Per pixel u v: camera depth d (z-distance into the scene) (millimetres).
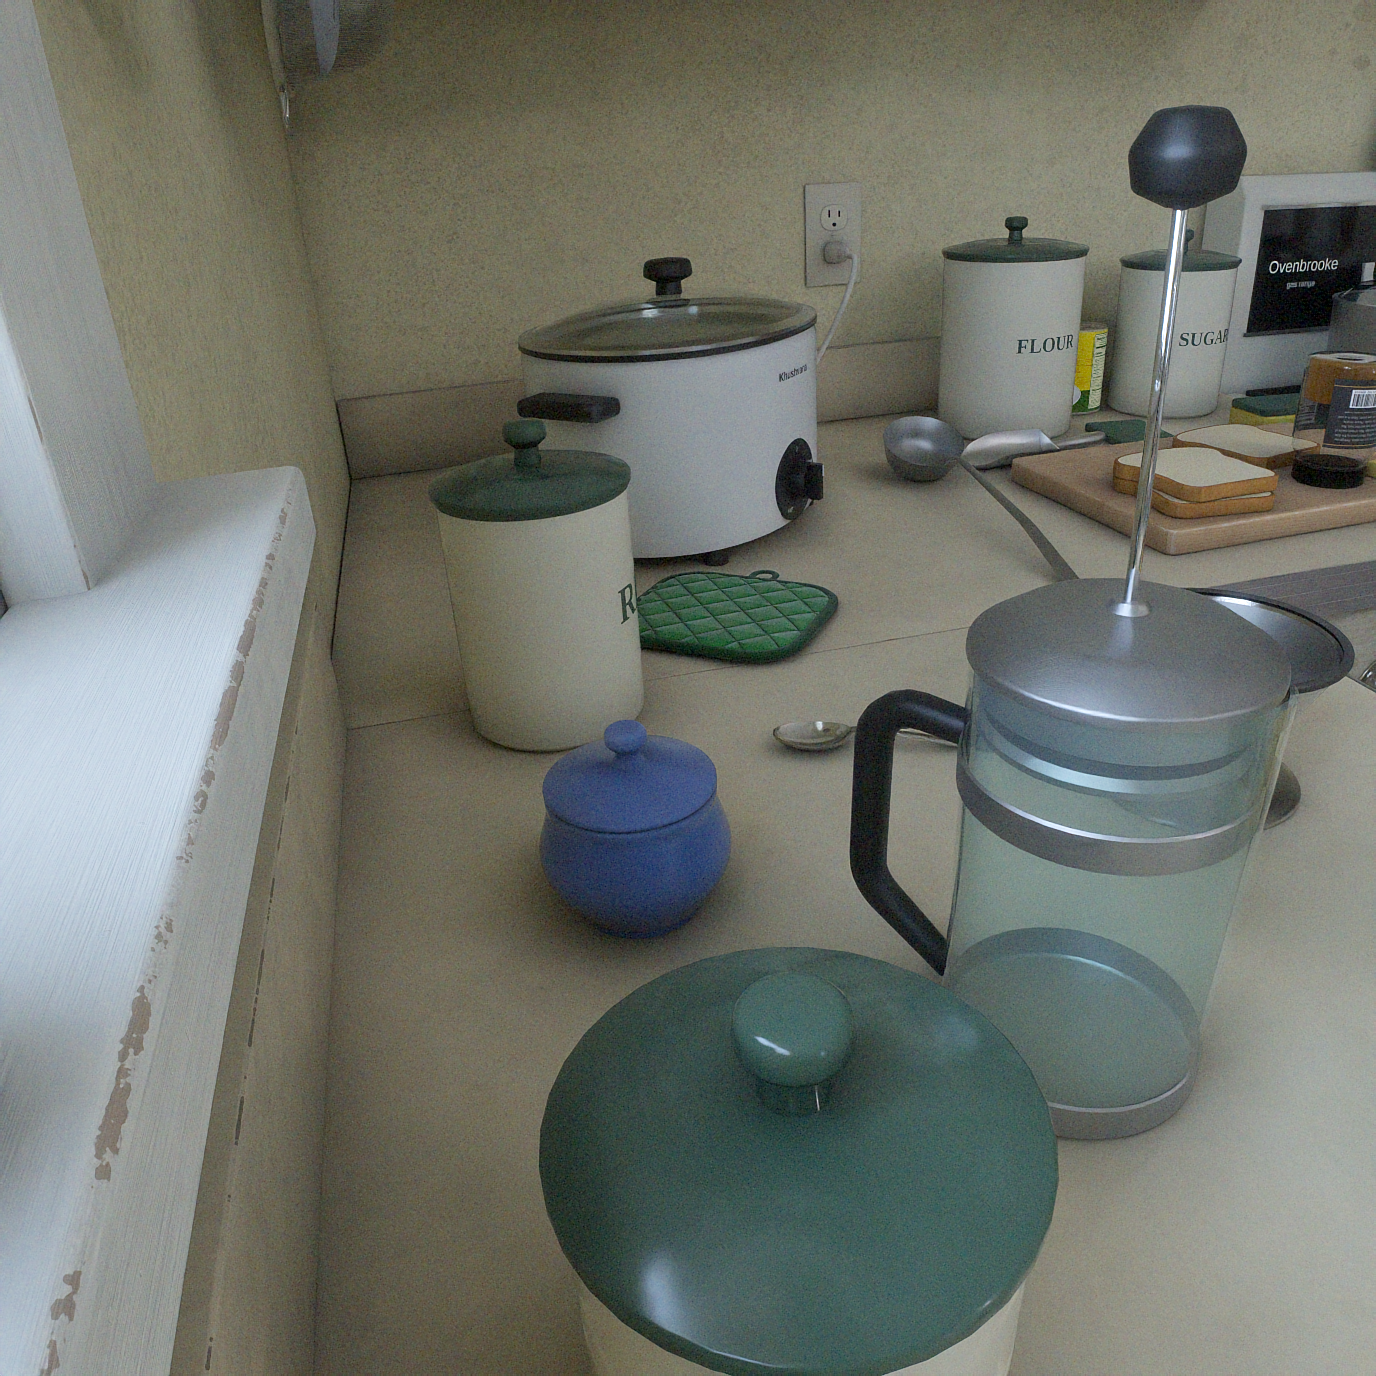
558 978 459
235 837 166
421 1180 370
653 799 448
